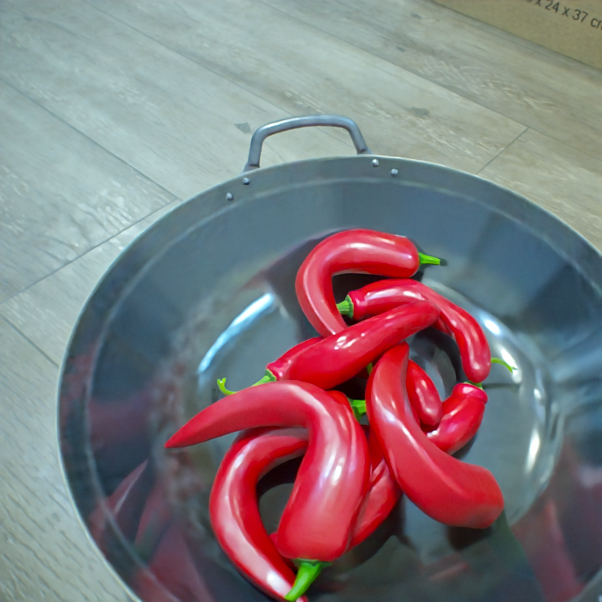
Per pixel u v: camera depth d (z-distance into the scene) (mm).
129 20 796
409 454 320
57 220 537
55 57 717
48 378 431
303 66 759
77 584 344
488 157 665
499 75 792
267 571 306
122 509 311
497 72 797
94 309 370
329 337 386
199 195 441
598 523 340
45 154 596
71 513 370
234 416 355
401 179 501
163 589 280
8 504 370
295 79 736
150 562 293
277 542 304
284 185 481
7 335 452
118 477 327
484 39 859
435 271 511
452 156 660
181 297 433
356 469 313
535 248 476
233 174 603
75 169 585
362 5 895
